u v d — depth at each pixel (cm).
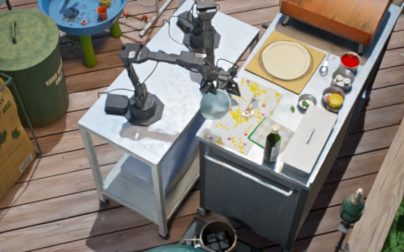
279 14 355.3
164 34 344.6
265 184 300.4
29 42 365.4
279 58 334.0
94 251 366.0
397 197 273.9
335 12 326.4
